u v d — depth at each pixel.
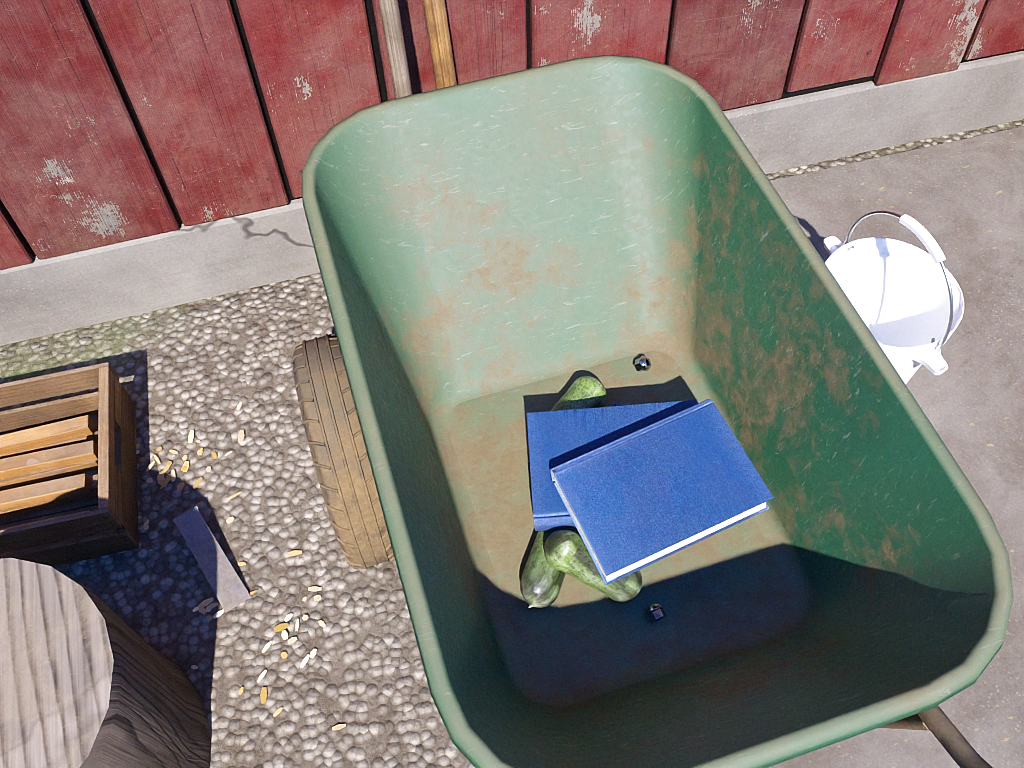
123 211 1.813
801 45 1.932
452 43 1.708
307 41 1.629
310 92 1.713
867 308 1.900
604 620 1.287
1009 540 1.716
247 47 1.633
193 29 1.555
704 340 1.475
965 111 2.234
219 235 1.930
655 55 1.853
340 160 1.384
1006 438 1.833
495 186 1.458
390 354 1.371
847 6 1.881
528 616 1.292
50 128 1.628
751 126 2.087
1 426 1.871
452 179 1.445
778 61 1.948
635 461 1.257
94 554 1.732
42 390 1.814
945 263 2.080
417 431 1.330
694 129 1.424
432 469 1.323
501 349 1.492
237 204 1.874
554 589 1.271
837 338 1.183
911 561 1.100
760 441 1.366
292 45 1.627
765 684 1.060
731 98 1.997
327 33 1.627
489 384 1.498
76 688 1.230
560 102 1.459
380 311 1.404
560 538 1.245
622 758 0.951
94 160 1.704
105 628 1.274
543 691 1.235
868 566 1.174
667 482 1.240
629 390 1.489
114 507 1.665
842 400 1.187
